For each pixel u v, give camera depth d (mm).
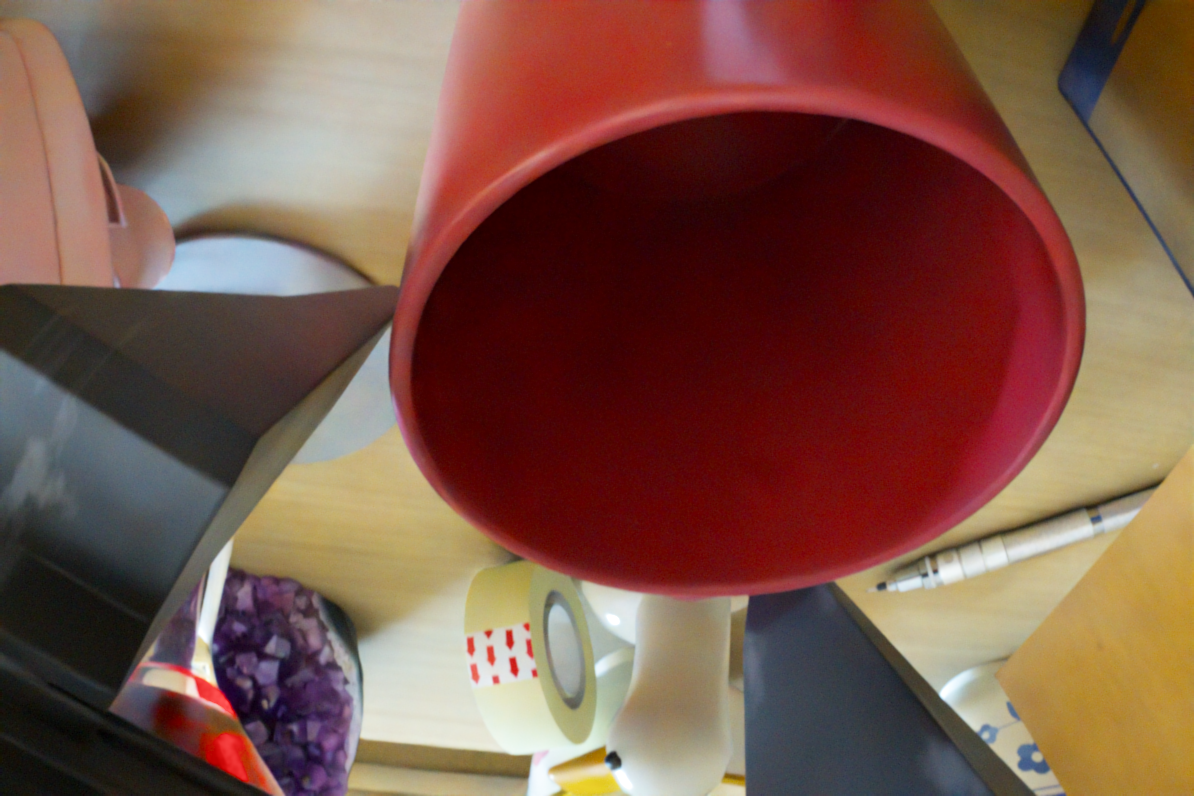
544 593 286
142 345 72
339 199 210
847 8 102
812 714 140
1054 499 289
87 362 65
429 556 305
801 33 95
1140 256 221
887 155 176
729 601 232
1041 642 72
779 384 169
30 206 146
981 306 139
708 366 176
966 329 142
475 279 155
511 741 276
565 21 108
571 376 165
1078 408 260
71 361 65
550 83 100
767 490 156
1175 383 253
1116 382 253
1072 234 217
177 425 67
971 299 142
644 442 163
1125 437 269
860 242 176
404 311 106
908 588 307
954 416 140
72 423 64
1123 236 217
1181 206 146
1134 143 160
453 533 296
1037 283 118
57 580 72
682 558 149
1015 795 113
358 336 109
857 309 169
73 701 70
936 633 343
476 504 132
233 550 303
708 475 159
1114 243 219
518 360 158
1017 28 180
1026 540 293
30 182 146
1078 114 179
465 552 303
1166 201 150
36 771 71
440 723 387
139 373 68
